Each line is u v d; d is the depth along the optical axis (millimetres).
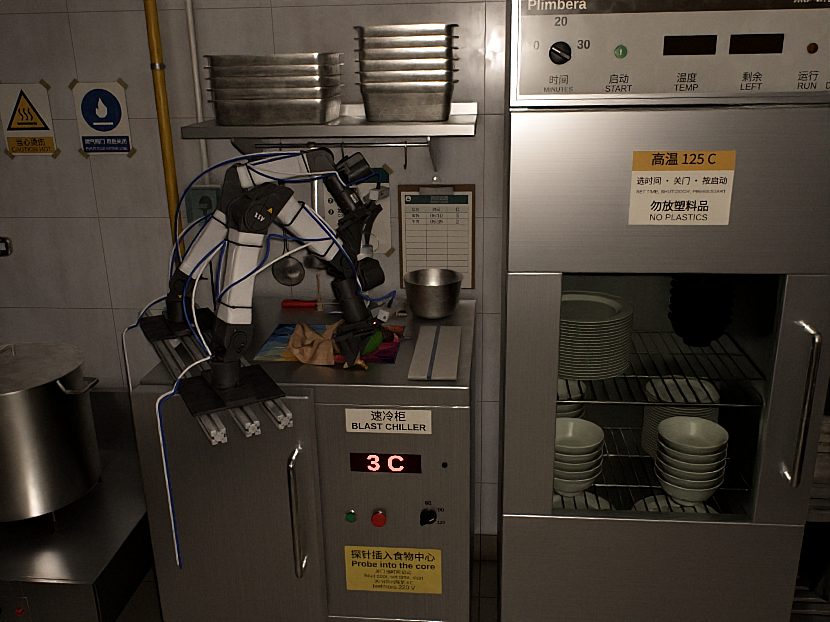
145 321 2127
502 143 2243
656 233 1610
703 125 1535
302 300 2346
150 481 1848
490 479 2595
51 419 2125
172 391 1649
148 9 2152
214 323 1667
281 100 1965
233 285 1609
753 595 1863
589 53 1542
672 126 1541
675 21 1509
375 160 2293
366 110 2030
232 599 1936
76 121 2339
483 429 2539
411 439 1815
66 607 2013
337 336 1815
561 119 1556
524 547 1880
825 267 1600
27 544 2150
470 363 1894
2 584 2008
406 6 2150
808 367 1623
